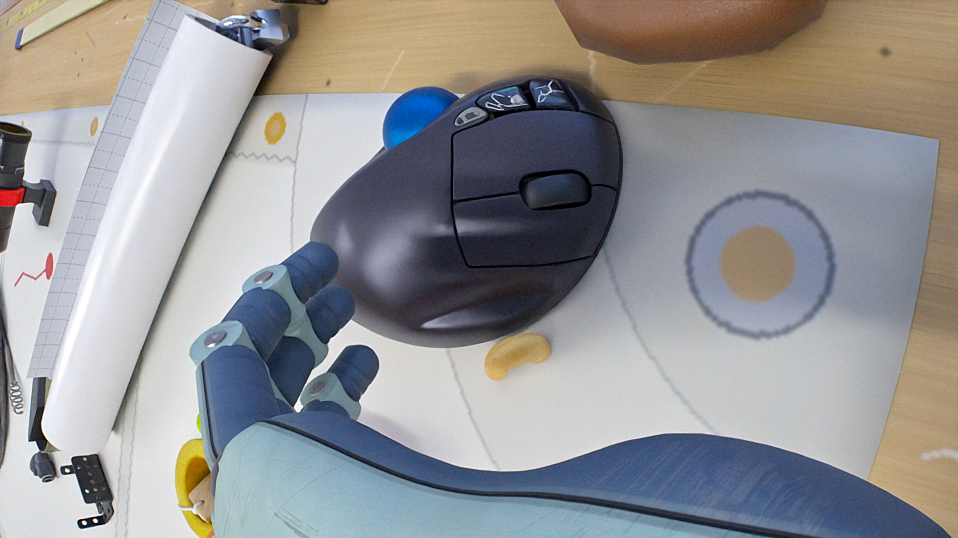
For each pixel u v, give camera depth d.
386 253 0.196
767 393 0.151
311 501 0.061
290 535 0.061
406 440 0.234
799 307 0.147
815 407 0.142
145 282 0.322
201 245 0.337
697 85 0.169
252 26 0.274
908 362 0.126
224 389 0.096
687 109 0.171
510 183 0.178
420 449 0.230
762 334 0.154
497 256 0.186
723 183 0.164
